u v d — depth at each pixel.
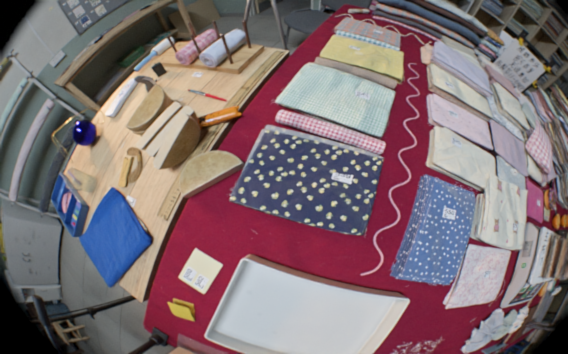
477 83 0.393
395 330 0.232
